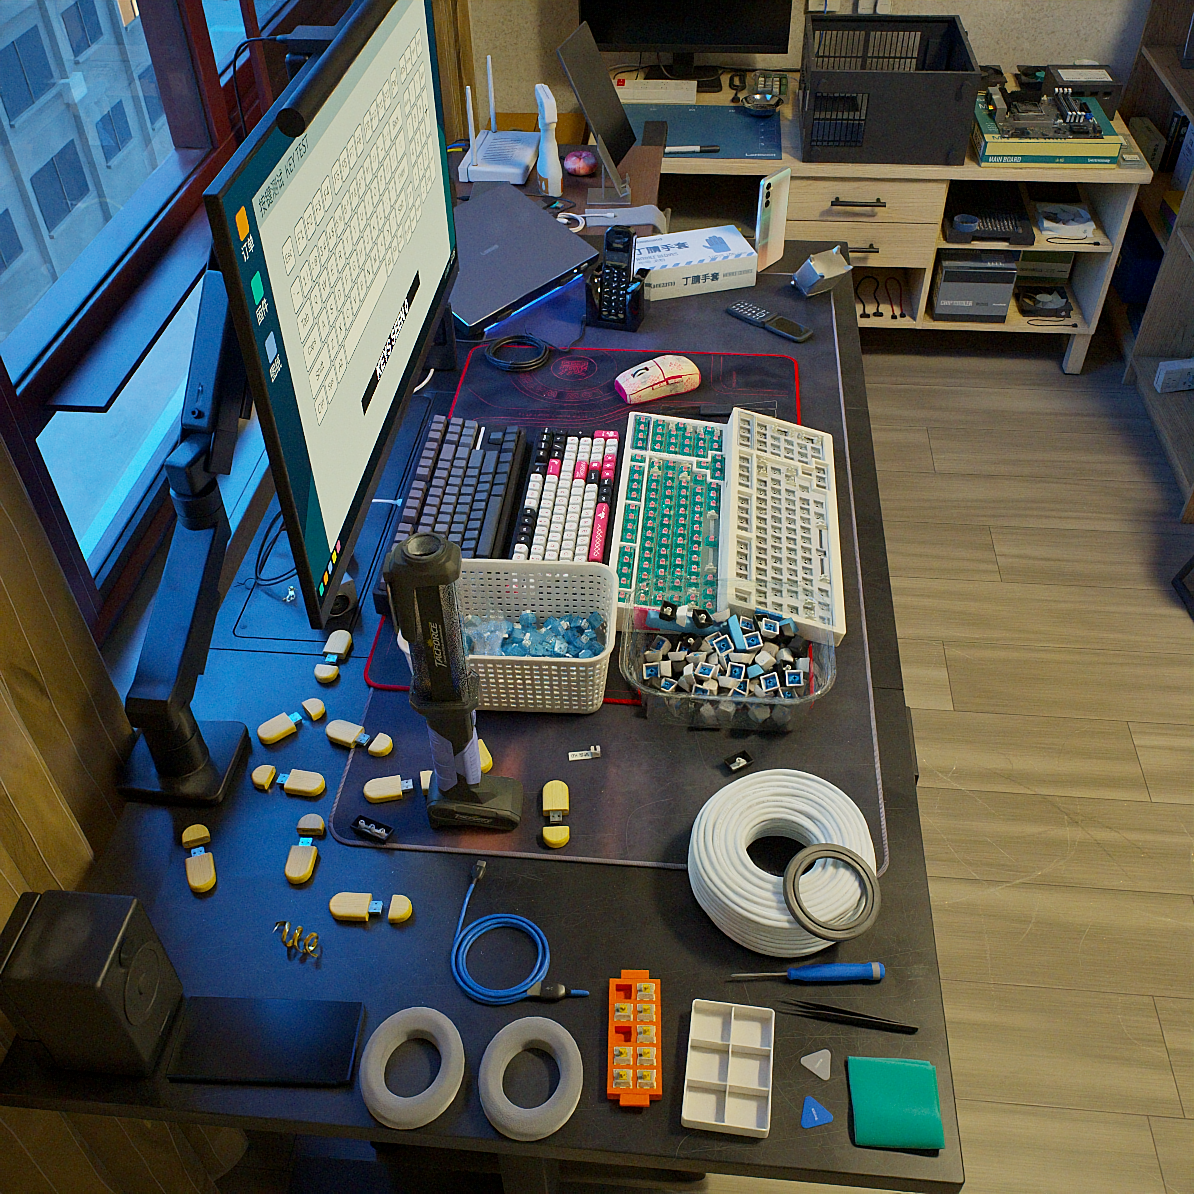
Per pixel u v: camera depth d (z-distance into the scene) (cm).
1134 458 282.6
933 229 283.1
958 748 218.7
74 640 114.1
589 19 303.7
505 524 147.8
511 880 112.8
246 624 139.5
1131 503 270.2
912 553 259.0
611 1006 102.1
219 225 83.9
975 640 239.1
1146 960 186.6
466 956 107.0
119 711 123.7
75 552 145.6
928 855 201.7
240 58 196.8
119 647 154.2
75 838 114.5
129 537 159.7
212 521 121.8
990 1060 175.2
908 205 279.7
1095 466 280.6
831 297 192.5
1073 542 260.6
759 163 275.9
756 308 188.7
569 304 192.6
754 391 172.1
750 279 194.9
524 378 175.9
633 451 154.9
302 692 131.3
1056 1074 173.5
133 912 94.2
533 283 190.8
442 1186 159.7
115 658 152.7
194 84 175.6
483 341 183.0
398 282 131.5
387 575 95.2
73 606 113.5
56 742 115.8
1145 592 248.4
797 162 275.9
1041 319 301.7
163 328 150.2
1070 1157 164.8
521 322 188.7
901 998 103.2
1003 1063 174.8
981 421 295.1
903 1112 94.8
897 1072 97.9
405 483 158.9
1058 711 224.8
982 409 298.9
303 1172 161.4
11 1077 99.6
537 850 114.9
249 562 147.6
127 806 120.2
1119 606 245.5
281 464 98.2
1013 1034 178.1
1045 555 257.6
